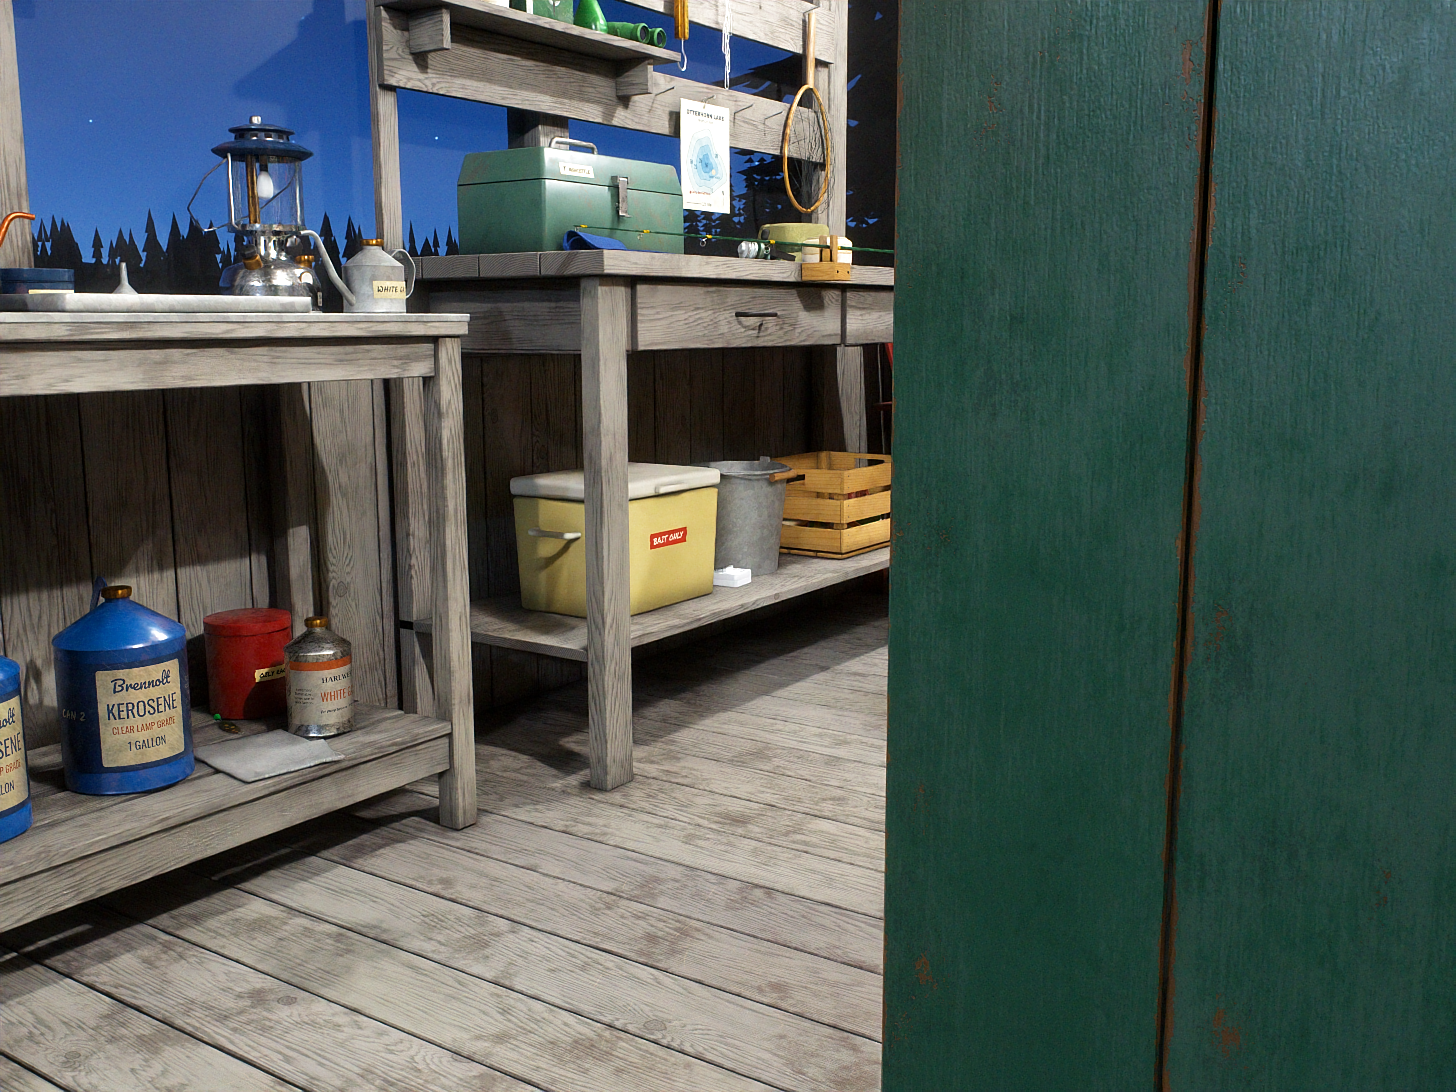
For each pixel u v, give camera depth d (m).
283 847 2.077
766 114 3.375
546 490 2.545
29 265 1.948
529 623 2.511
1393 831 0.578
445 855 2.043
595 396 2.215
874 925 1.803
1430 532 0.555
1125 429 0.609
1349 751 0.582
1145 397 0.603
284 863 2.016
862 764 2.457
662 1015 1.571
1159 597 0.612
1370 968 0.591
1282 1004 0.611
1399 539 0.561
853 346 3.921
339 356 1.881
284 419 2.250
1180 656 0.615
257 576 2.314
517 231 2.341
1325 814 0.591
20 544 1.973
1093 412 0.615
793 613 3.725
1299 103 0.556
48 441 1.993
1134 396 0.605
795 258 2.953
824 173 3.660
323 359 1.860
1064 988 0.661
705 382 3.338
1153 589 0.613
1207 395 0.590
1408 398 0.552
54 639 1.788
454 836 2.120
